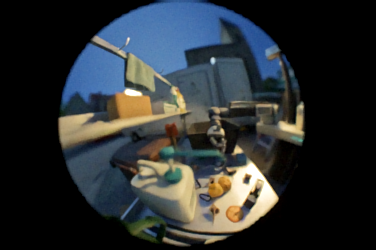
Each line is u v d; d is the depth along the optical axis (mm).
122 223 52
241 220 92
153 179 164
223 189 232
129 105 159
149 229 106
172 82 2338
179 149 552
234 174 312
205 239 70
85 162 1494
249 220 78
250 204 118
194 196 195
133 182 154
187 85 2231
